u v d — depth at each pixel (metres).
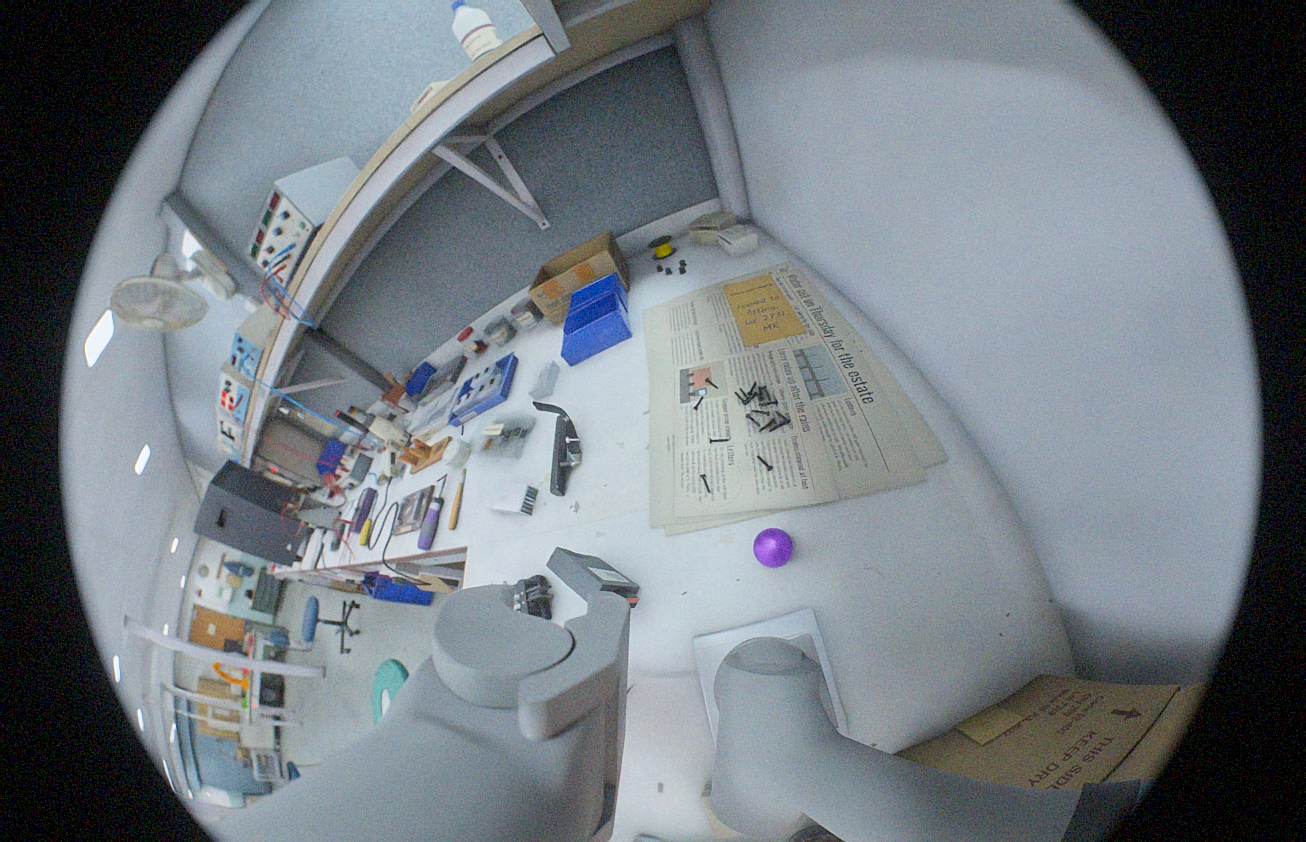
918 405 0.294
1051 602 0.129
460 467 0.594
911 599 0.205
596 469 0.434
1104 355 0.073
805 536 0.279
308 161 0.303
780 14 0.153
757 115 0.378
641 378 0.504
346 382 0.997
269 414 0.928
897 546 0.235
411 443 0.791
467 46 0.207
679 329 0.533
